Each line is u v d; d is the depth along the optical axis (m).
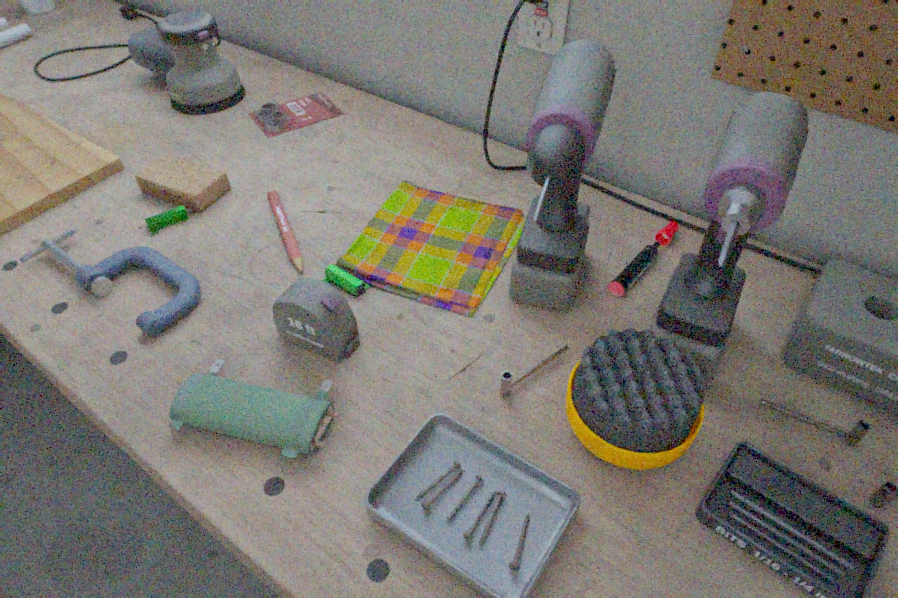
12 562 1.357
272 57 1.161
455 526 0.496
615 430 0.497
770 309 0.669
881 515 0.501
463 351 0.630
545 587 0.465
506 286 0.697
